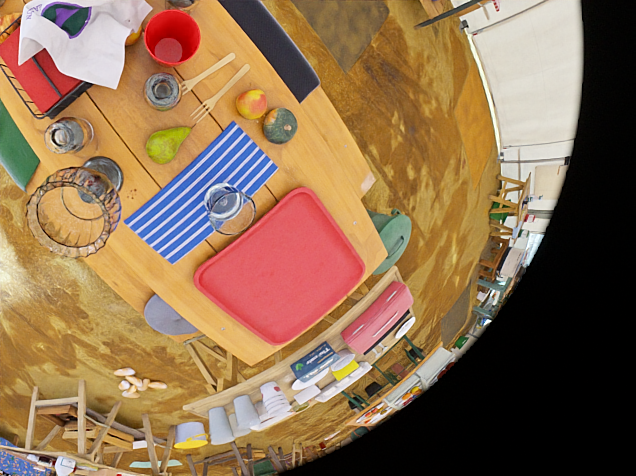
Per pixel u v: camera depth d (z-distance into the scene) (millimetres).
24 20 447
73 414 610
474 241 757
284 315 420
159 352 992
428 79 1218
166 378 920
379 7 1342
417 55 1259
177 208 509
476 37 1131
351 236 456
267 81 553
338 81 1275
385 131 1189
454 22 1273
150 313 658
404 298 312
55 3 457
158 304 659
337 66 1292
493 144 980
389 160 1148
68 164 541
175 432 630
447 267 788
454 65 1208
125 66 576
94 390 895
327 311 389
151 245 493
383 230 714
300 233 474
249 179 512
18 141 843
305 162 511
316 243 463
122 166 536
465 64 1195
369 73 1268
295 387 310
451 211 953
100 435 450
